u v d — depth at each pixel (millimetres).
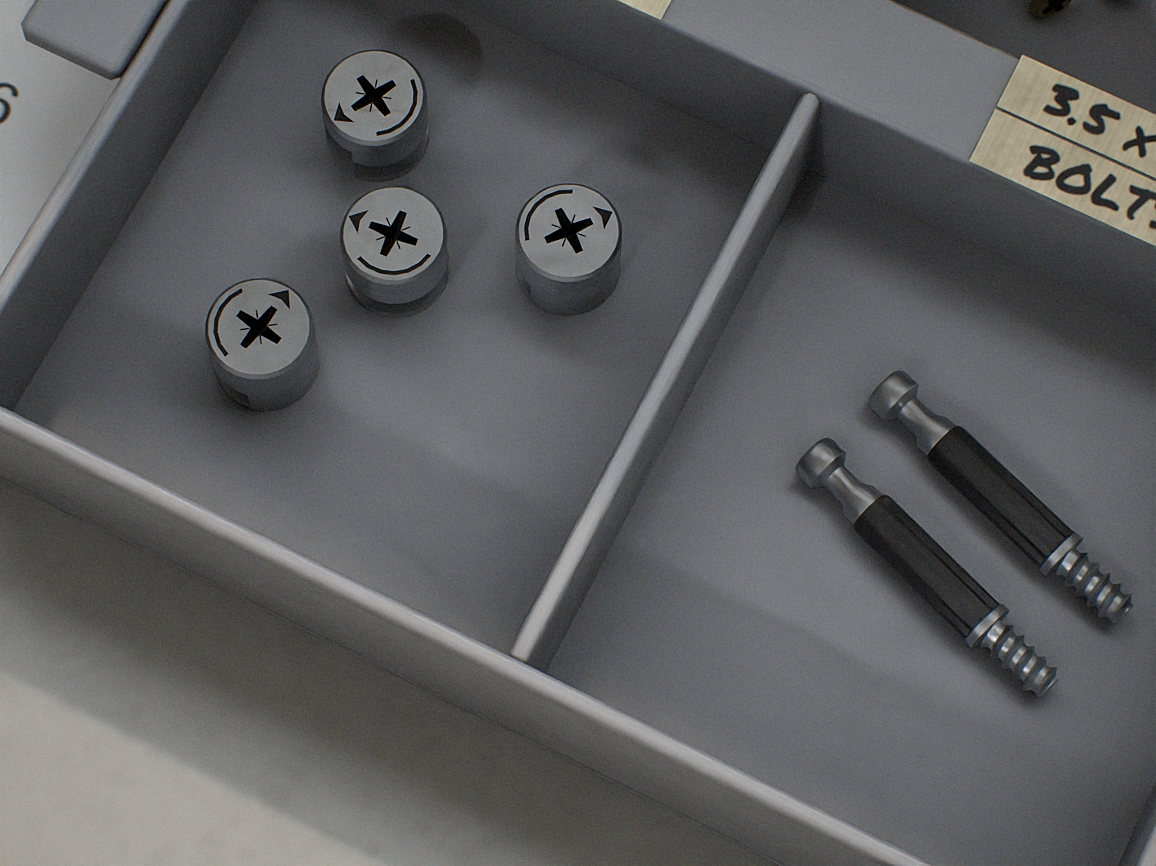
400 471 418
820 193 432
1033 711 408
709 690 408
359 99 421
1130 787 405
